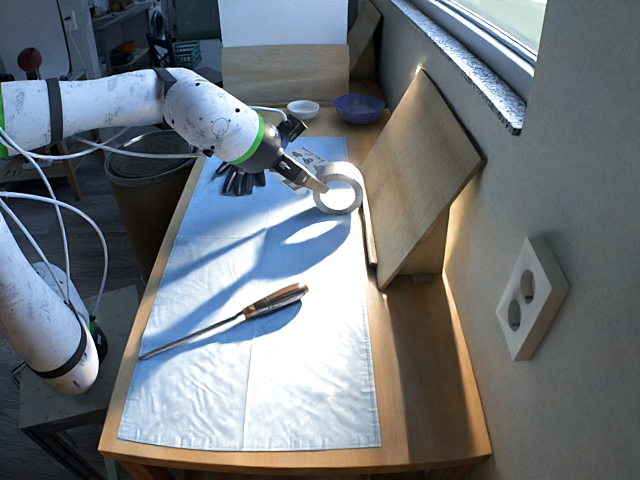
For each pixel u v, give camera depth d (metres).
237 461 0.561
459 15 0.881
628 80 0.278
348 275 0.842
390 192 0.900
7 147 0.536
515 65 0.596
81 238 2.301
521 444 0.476
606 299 0.331
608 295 0.328
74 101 0.594
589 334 0.356
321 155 1.194
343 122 1.361
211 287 0.817
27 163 2.516
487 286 0.633
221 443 0.581
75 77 2.338
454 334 0.732
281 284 0.824
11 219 2.463
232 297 0.798
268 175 1.113
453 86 0.760
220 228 0.952
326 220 0.972
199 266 0.860
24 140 0.556
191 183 1.094
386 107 1.494
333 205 0.981
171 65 2.599
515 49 0.638
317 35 1.332
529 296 0.465
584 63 0.338
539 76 0.434
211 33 5.596
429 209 0.724
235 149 0.701
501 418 0.549
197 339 0.724
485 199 0.638
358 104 1.403
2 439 1.345
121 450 0.559
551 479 0.388
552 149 0.425
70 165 2.427
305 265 0.863
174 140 1.774
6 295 0.494
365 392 0.649
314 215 0.986
